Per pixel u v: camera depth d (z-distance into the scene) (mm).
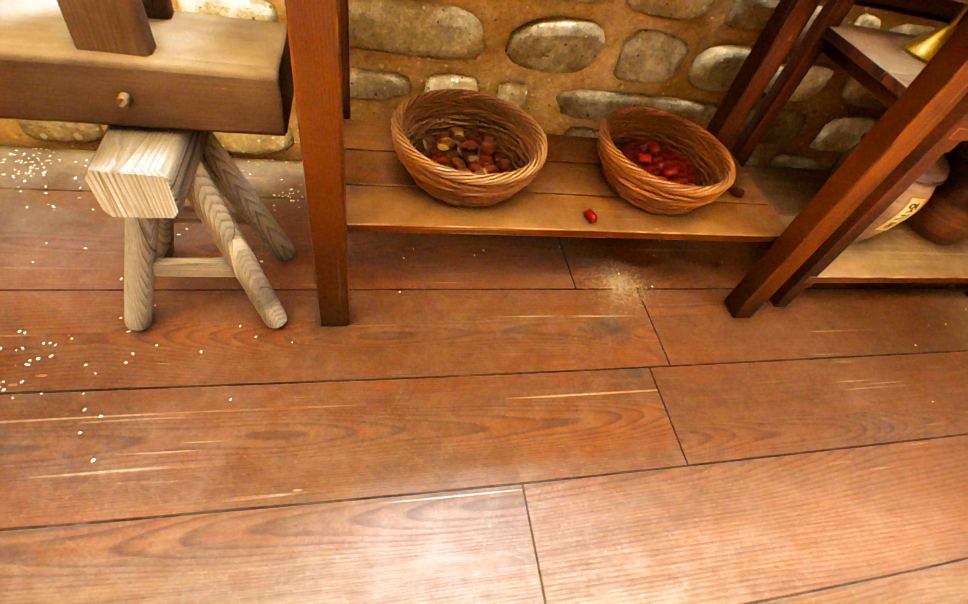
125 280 818
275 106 638
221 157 798
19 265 934
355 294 1035
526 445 892
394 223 875
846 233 1053
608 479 878
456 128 1002
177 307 939
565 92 1232
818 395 1089
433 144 967
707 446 957
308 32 550
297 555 718
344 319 964
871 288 1372
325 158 679
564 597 746
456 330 1024
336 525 753
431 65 1130
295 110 1164
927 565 880
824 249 1105
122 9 537
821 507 917
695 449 948
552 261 1204
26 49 549
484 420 908
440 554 753
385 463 826
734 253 1356
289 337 943
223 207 771
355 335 973
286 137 1207
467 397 932
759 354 1135
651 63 1189
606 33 1132
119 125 635
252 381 874
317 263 834
